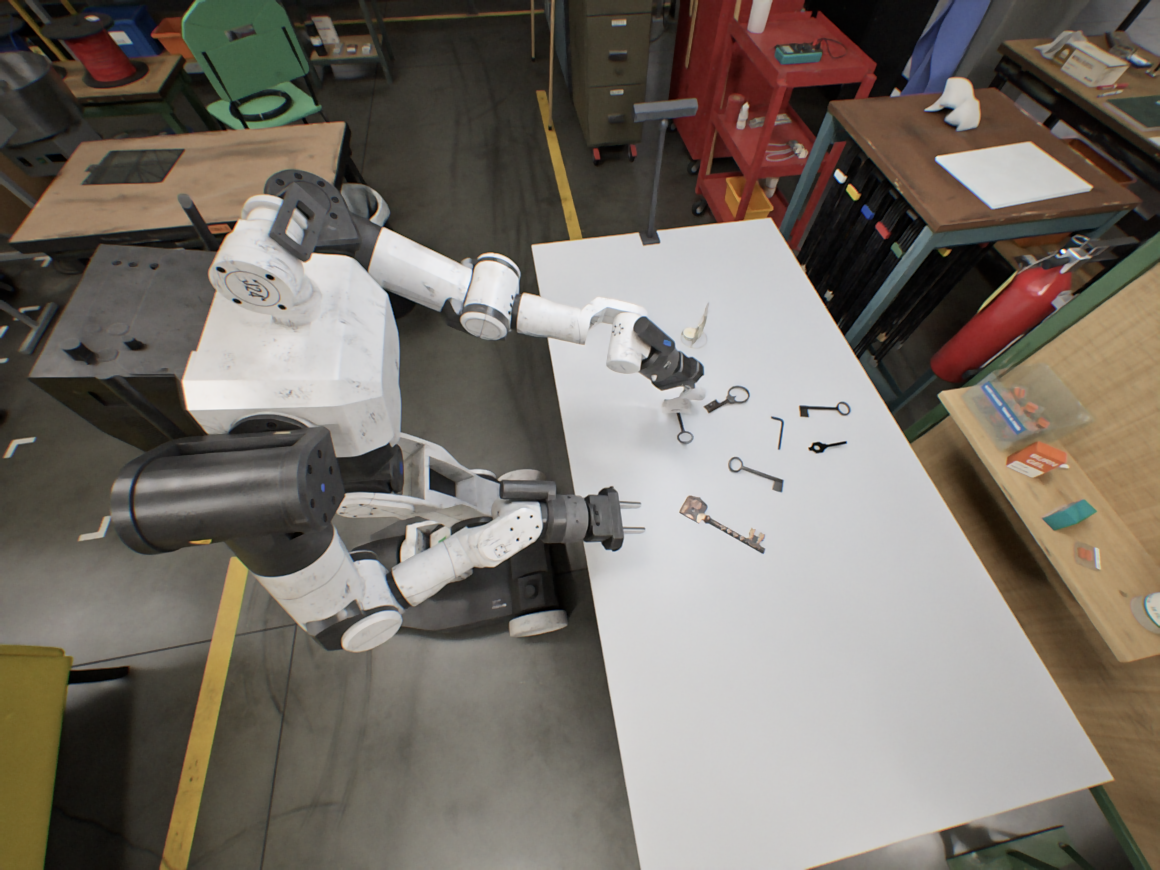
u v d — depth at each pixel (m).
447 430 1.950
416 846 1.265
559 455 1.897
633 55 2.469
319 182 0.600
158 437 0.509
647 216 2.728
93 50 2.092
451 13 4.250
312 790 1.325
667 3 4.456
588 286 1.303
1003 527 1.130
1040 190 1.053
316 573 0.492
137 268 0.488
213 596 1.593
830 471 1.014
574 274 1.328
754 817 0.706
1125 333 0.833
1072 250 0.891
